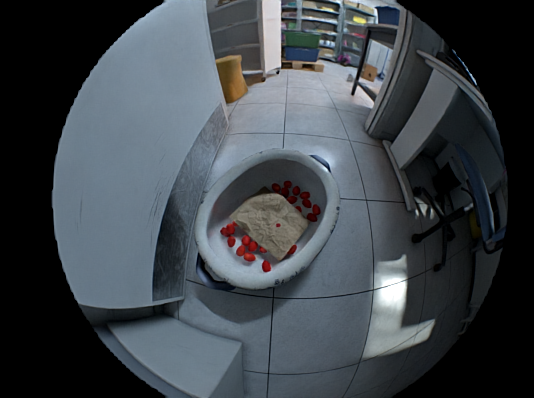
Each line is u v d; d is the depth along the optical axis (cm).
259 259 45.9
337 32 151.1
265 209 49.4
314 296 42.5
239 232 50.0
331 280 44.8
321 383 19.8
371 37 43.0
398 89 41.9
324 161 50.6
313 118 85.3
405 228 51.9
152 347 9.8
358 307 38.8
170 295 31.6
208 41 32.4
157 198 32.3
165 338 17.9
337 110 92.5
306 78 128.5
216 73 54.7
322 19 112.0
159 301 25.4
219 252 44.8
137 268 21.1
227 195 51.5
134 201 23.1
